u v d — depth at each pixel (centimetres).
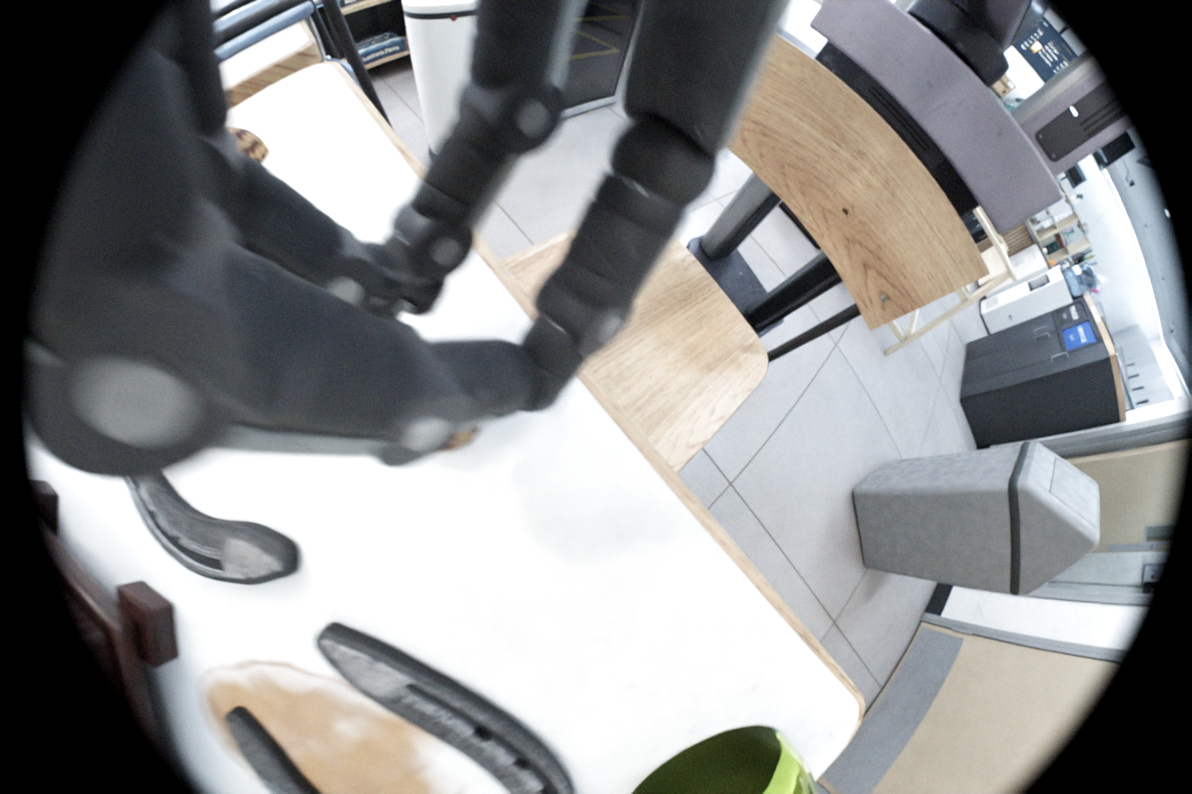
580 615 8.5
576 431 10.0
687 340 45.6
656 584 9.3
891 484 85.7
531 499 9.2
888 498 83.5
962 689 50.8
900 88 18.3
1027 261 154.6
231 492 6.5
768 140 31.2
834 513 96.5
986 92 11.0
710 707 8.3
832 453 102.2
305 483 7.5
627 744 7.3
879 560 86.2
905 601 95.8
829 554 92.1
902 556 76.7
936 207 20.0
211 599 5.0
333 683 5.8
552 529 9.1
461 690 6.6
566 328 6.3
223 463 6.6
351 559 7.3
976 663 54.4
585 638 8.3
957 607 83.3
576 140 112.6
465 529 8.5
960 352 158.2
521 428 9.6
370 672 5.8
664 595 9.2
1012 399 106.8
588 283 5.6
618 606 8.8
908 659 83.7
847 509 98.3
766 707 8.6
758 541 87.6
